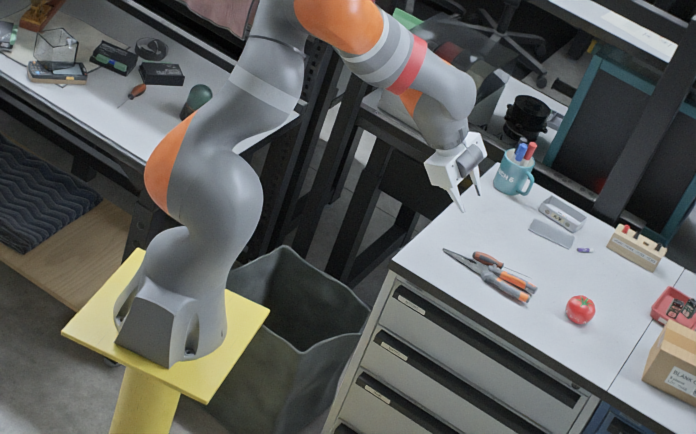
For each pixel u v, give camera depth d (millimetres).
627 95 3077
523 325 2635
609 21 2983
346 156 4200
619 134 3133
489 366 2686
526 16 6218
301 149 3501
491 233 2884
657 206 3161
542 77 5594
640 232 3129
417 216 4202
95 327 2425
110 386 3382
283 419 3304
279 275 3506
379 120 3382
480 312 2628
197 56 3417
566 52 6018
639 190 3169
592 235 3007
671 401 2574
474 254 2763
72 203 3721
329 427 3021
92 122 3014
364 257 4010
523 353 2624
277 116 2237
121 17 3467
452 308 2672
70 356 3428
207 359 2445
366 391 2907
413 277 2676
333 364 3337
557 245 2926
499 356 2622
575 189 3167
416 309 2685
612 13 3030
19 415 3207
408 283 2706
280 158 3460
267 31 2240
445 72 2413
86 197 3753
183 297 2350
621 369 2613
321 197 3537
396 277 2717
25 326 3470
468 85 2461
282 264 3478
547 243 2920
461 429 2803
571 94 3332
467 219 2902
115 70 3219
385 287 2744
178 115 3151
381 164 3486
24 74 3095
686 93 2863
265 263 3411
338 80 3395
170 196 2240
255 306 2616
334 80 3367
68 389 3329
